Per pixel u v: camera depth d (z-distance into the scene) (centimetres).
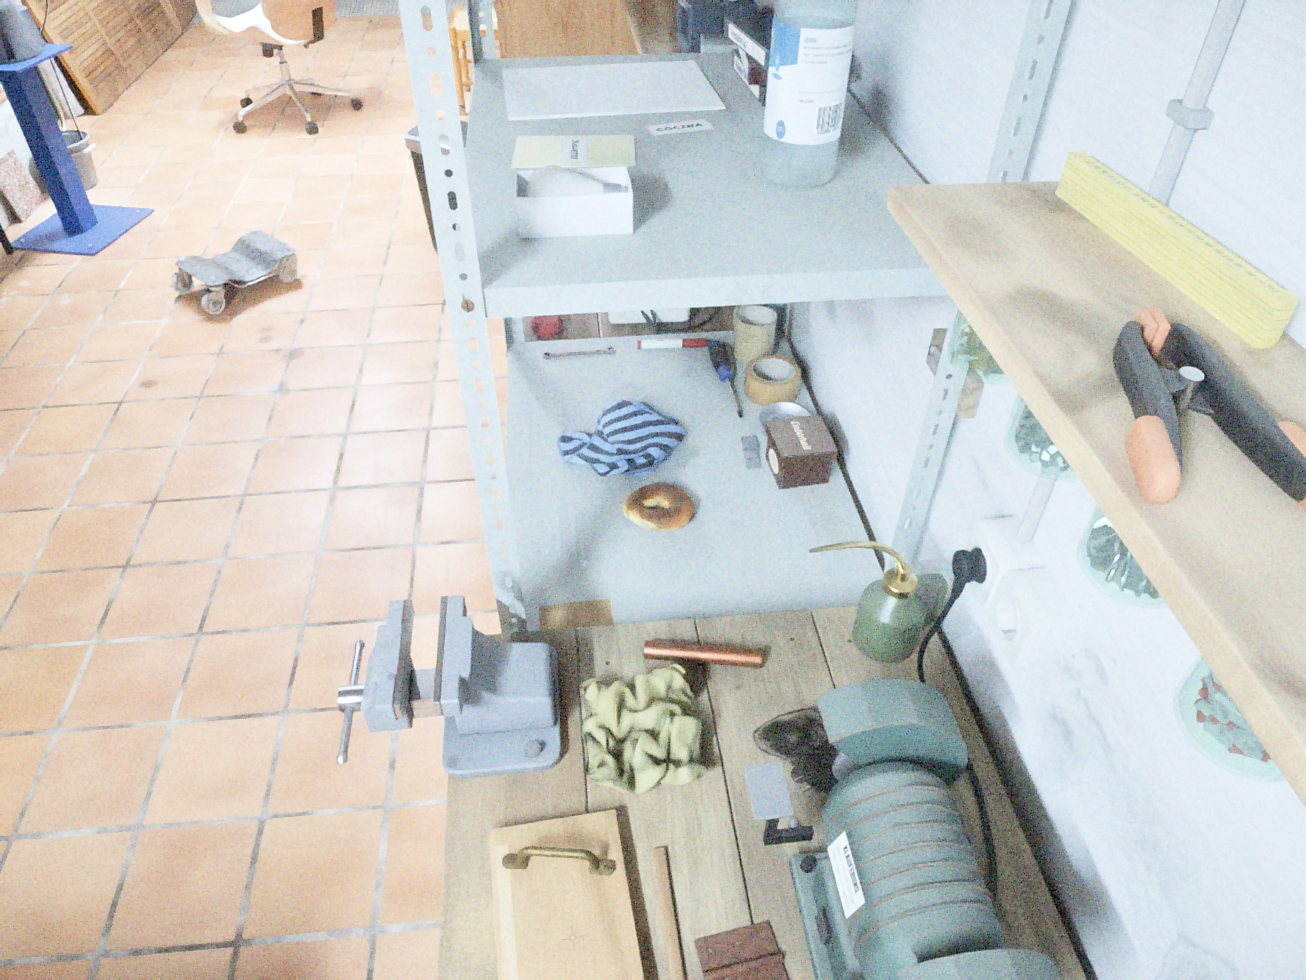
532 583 128.0
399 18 642.6
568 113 120.0
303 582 234.7
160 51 578.8
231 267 345.1
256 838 182.2
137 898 172.3
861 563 131.3
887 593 103.2
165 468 268.5
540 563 130.9
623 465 145.1
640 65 135.8
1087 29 74.5
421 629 223.4
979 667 104.9
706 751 98.9
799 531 136.2
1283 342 55.0
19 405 291.9
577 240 93.0
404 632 95.2
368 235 383.3
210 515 253.4
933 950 65.7
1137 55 68.4
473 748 97.4
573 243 92.5
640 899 86.7
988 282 60.1
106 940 166.3
